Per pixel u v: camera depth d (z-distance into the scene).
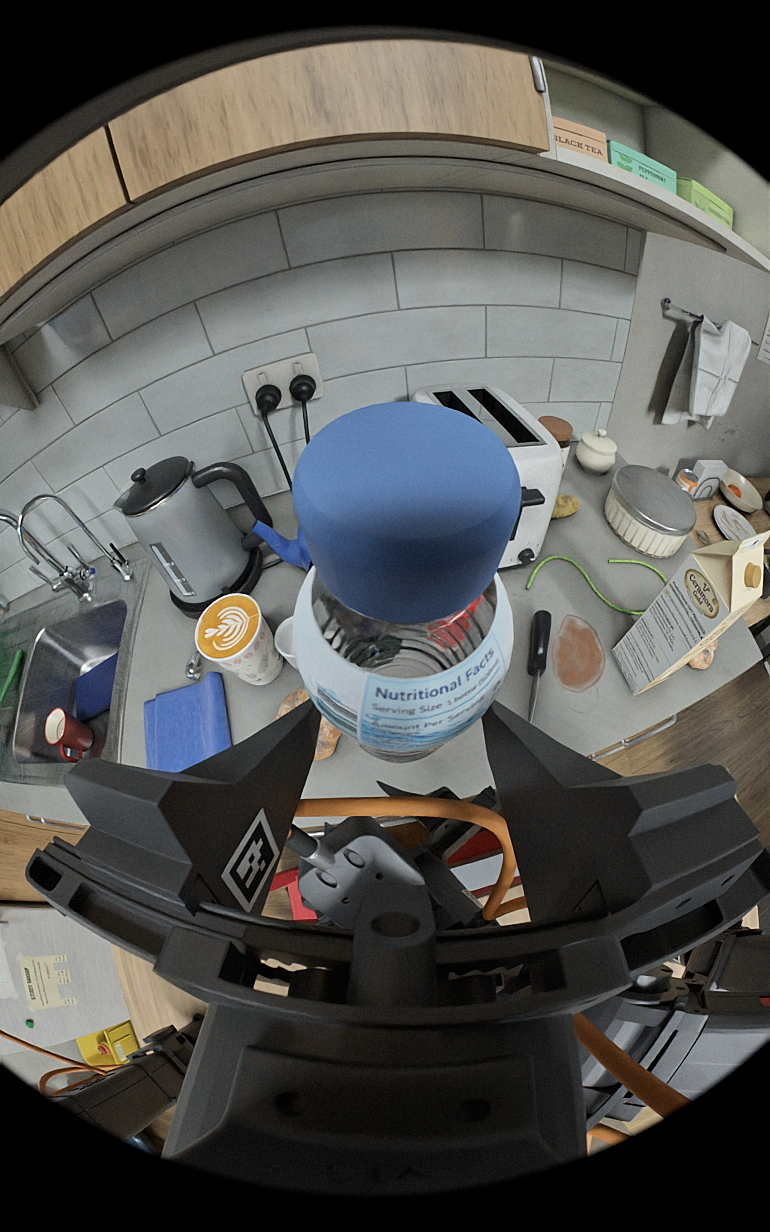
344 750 0.408
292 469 0.657
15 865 0.531
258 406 0.474
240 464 0.620
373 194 0.259
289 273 0.352
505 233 0.312
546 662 0.407
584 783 0.062
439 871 0.176
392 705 0.072
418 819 0.225
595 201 0.179
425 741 0.083
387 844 0.133
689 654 0.286
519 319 0.447
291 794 0.095
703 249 0.221
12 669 0.541
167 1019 0.198
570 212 0.257
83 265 0.139
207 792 0.058
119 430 0.484
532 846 0.073
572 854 0.055
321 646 0.074
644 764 1.032
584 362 0.515
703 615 0.242
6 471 0.434
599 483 0.594
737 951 0.081
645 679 0.351
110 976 0.584
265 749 0.084
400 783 0.378
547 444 0.372
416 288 0.399
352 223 0.298
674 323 0.400
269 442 0.596
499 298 0.415
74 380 0.373
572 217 0.265
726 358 0.367
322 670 0.076
